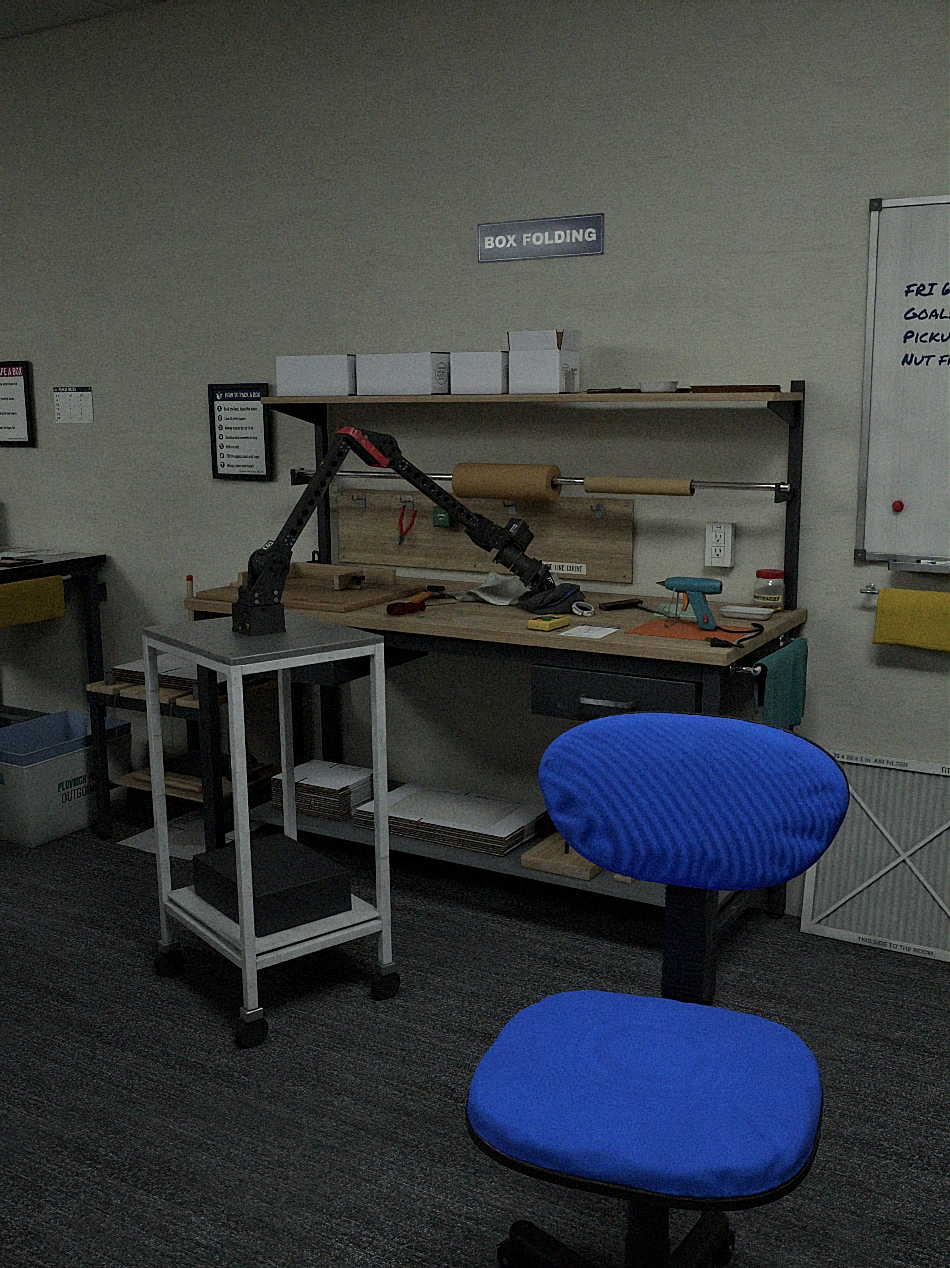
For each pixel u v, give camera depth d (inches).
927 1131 93.79
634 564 136.49
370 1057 105.45
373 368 136.30
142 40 158.95
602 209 131.34
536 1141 59.50
